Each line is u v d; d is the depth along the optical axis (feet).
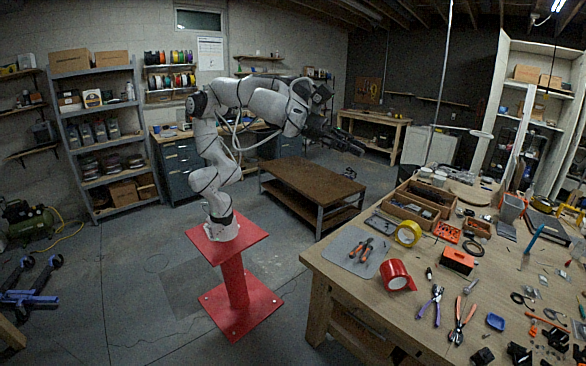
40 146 5.154
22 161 5.047
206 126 2.884
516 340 1.372
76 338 3.047
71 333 3.104
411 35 10.891
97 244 5.784
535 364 1.100
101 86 6.338
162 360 3.139
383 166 12.801
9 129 4.454
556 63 5.840
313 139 1.809
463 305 1.875
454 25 8.914
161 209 7.961
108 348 3.082
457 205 3.839
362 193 7.091
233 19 8.706
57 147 5.881
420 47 10.779
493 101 6.983
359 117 13.536
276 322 4.142
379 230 3.142
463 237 2.932
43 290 3.808
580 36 4.568
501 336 1.458
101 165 7.262
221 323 3.998
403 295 2.097
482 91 9.079
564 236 2.462
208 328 3.899
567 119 5.484
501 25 6.621
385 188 10.034
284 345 3.679
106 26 5.625
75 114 5.171
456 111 10.483
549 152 7.057
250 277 5.204
